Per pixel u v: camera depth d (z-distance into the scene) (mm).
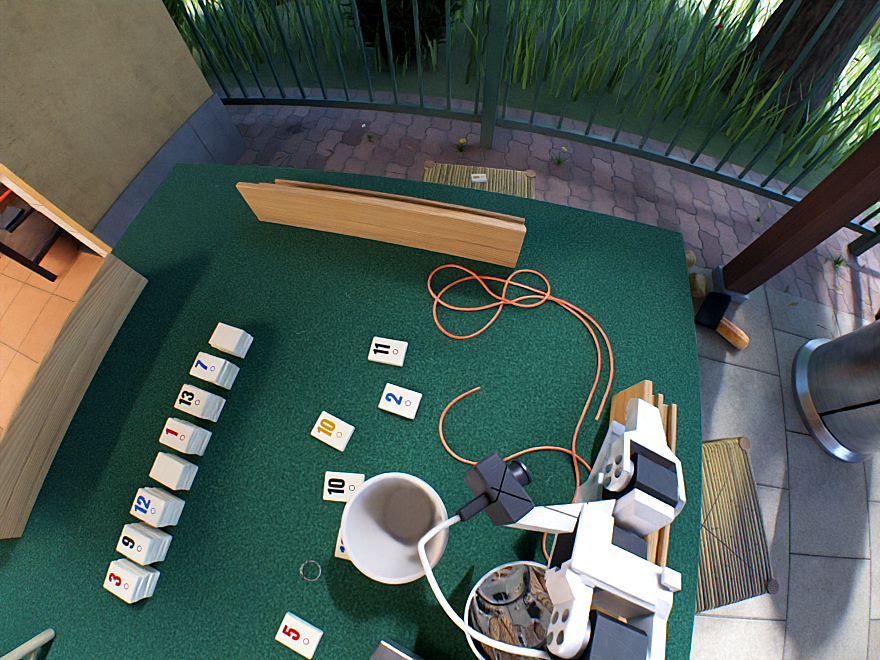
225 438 332
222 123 1294
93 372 357
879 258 1230
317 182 488
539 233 441
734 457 566
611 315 390
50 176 724
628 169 1406
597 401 348
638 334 380
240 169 510
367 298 402
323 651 250
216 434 333
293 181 463
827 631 644
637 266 420
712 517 523
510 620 240
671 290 405
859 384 744
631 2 795
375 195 449
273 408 347
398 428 339
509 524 160
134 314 397
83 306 331
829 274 1180
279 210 423
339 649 251
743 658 649
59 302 1145
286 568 280
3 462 253
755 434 914
